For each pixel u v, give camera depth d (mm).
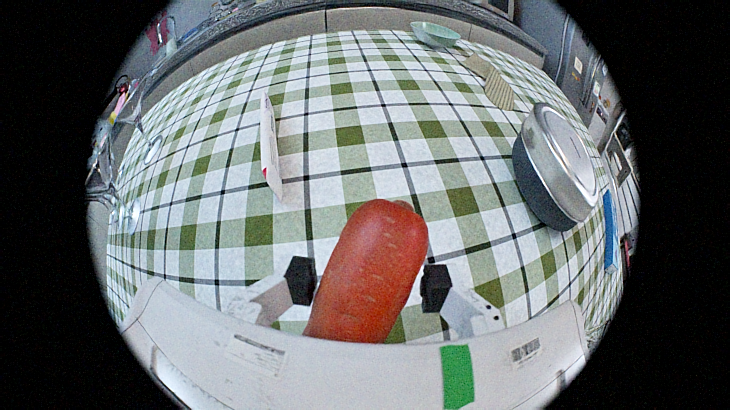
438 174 232
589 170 134
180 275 170
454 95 306
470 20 493
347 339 78
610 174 859
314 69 338
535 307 155
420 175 231
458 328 76
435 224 205
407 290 85
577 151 145
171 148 264
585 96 468
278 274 84
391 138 255
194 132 276
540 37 487
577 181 123
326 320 81
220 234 197
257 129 267
